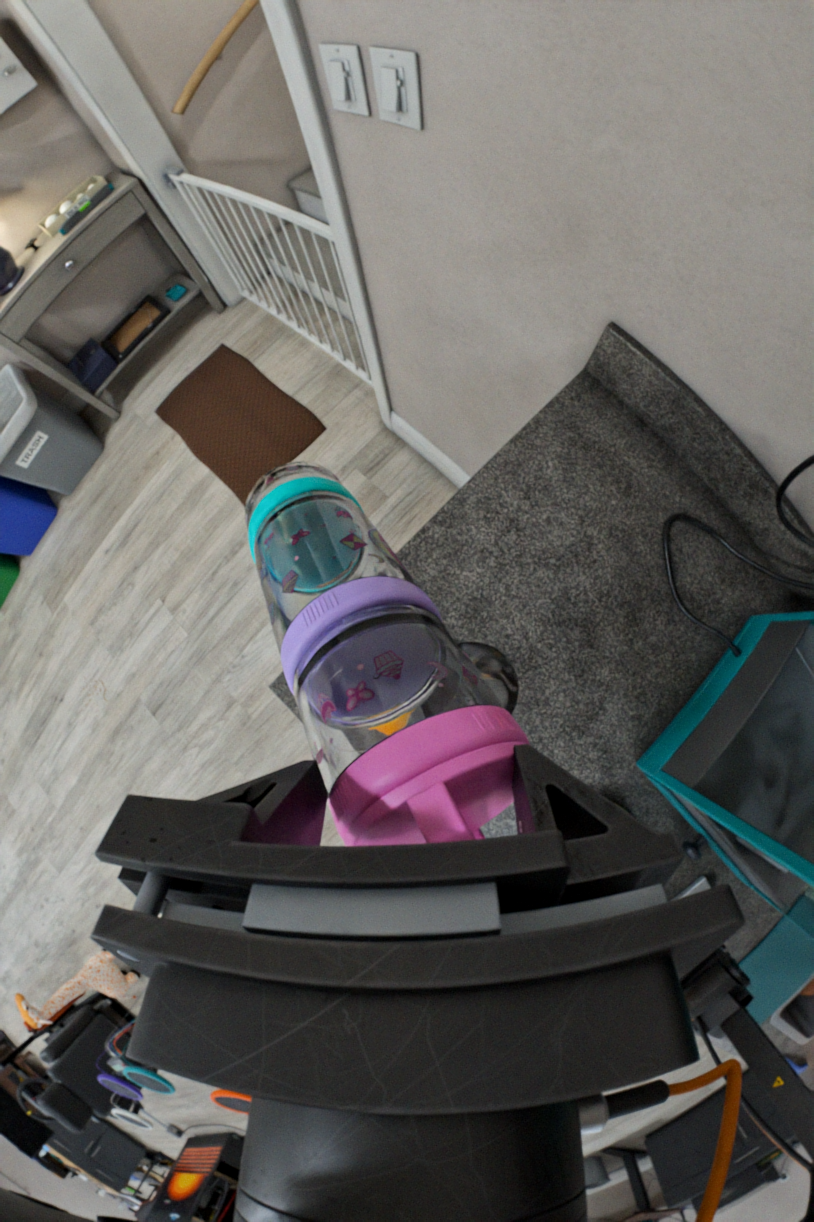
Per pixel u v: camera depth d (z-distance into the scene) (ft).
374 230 1.831
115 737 4.932
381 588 0.520
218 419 5.001
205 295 4.712
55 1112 1.764
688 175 0.599
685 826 1.522
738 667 1.363
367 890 0.194
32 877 5.017
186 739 4.833
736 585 1.558
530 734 1.615
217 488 4.956
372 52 0.674
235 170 3.223
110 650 4.994
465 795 0.361
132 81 1.399
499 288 1.659
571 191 0.931
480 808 0.402
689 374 1.254
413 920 0.176
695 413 1.331
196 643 4.877
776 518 1.327
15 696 5.152
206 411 5.026
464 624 1.660
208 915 0.196
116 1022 4.396
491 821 1.608
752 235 0.614
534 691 1.622
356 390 4.863
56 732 5.038
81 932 4.885
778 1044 1.254
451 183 1.219
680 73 0.313
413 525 4.716
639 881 0.246
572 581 1.630
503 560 1.659
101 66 1.032
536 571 1.645
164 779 4.839
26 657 5.153
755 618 1.462
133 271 4.160
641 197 0.778
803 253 0.527
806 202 0.397
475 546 1.671
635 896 0.177
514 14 0.358
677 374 1.304
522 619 1.641
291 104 2.720
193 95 1.873
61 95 1.271
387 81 0.792
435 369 2.863
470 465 3.982
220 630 4.856
